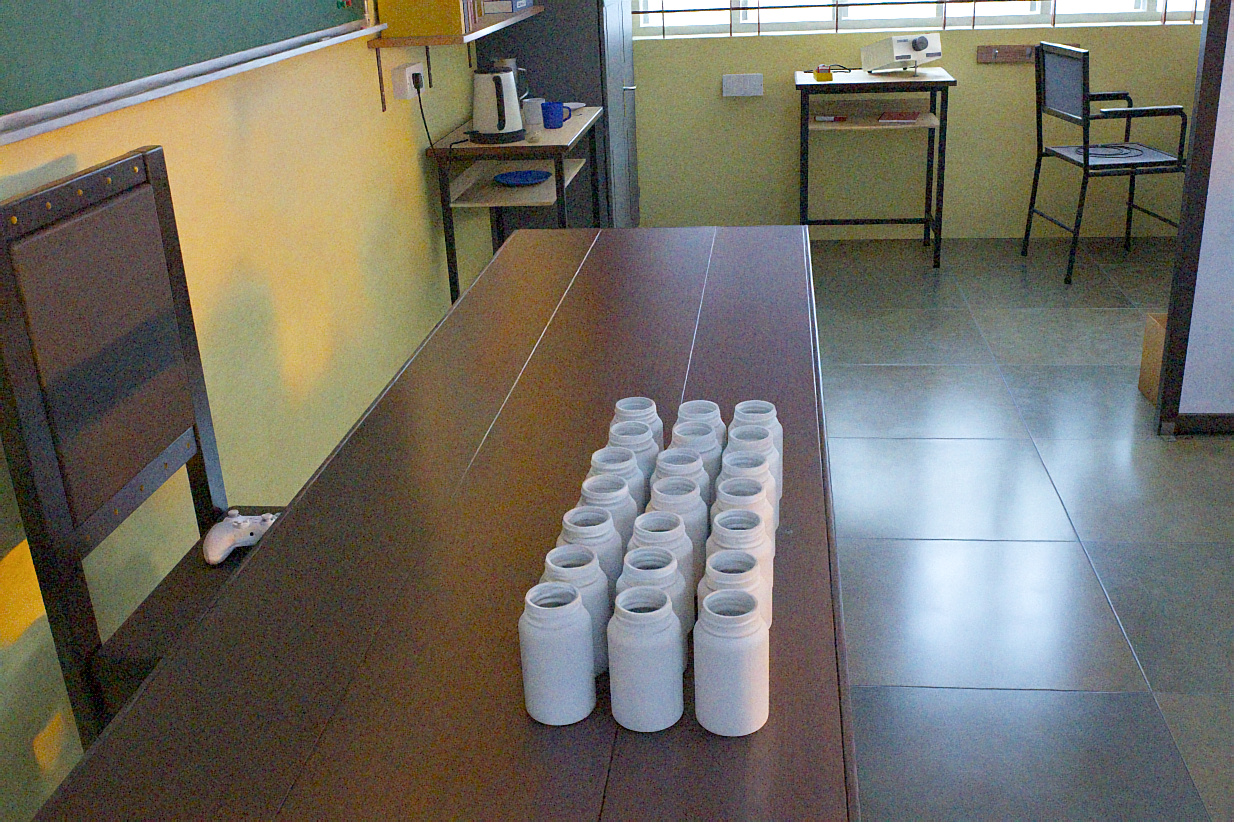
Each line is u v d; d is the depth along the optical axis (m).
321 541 1.050
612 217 4.622
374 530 1.064
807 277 1.737
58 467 1.607
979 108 5.183
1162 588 2.598
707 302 1.642
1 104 1.683
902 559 2.773
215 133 2.381
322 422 2.960
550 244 1.979
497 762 0.761
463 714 0.809
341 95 3.074
